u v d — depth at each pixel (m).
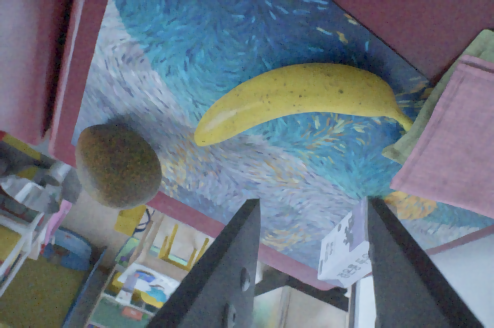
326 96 0.225
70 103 0.337
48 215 2.018
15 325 3.050
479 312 0.413
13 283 3.199
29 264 3.348
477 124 0.235
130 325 3.583
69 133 0.375
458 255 0.481
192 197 0.415
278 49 0.244
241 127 0.264
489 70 0.213
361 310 0.589
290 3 0.217
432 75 0.234
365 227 0.317
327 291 2.570
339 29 0.223
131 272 2.133
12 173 1.351
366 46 0.228
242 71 0.265
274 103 0.238
